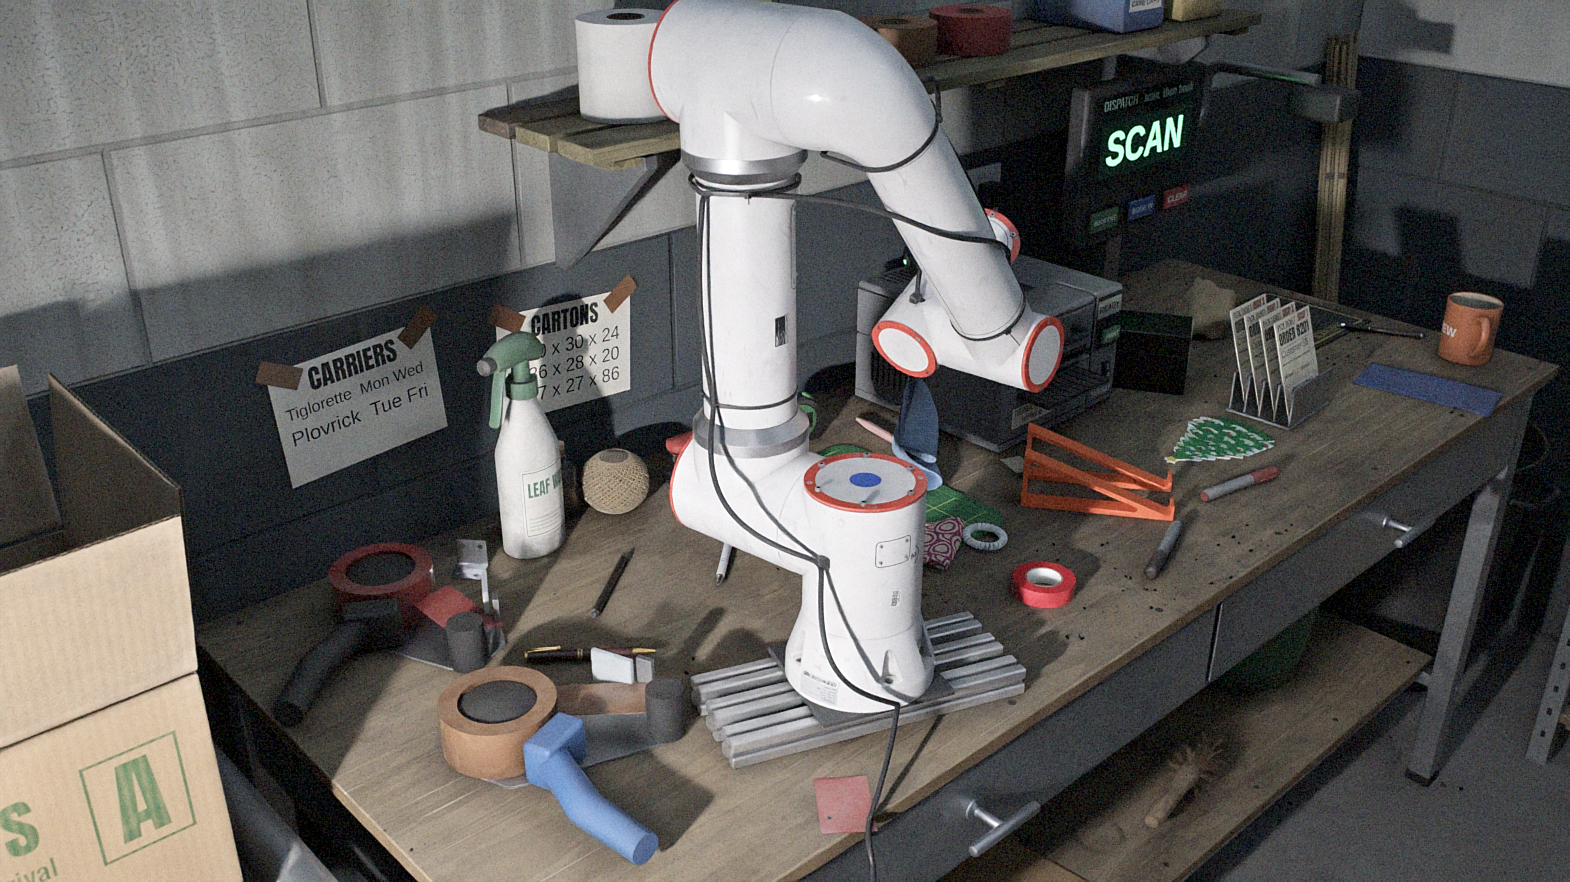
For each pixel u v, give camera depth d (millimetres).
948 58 1883
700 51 1201
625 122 1540
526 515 1659
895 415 2056
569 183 1654
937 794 1378
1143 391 2135
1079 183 2144
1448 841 2435
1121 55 2323
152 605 996
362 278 1562
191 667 1053
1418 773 2568
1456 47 2796
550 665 1491
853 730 1375
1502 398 2113
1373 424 2030
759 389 1339
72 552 928
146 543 964
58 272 1341
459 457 1730
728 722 1369
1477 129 2813
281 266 1493
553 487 1669
